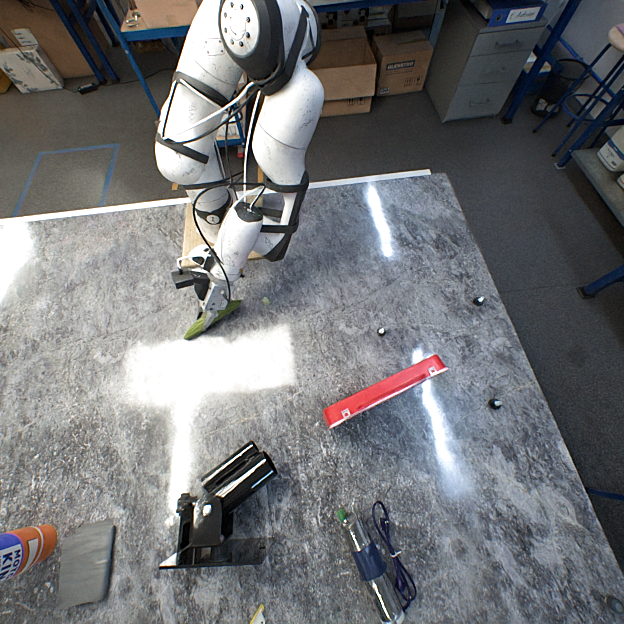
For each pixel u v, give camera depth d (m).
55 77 2.760
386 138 2.294
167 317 0.895
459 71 2.039
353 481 0.687
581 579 0.594
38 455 0.746
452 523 0.644
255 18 0.422
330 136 2.338
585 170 1.880
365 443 0.720
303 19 0.479
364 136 2.317
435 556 0.621
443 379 0.775
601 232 1.823
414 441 0.716
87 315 0.912
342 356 0.815
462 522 0.644
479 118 2.339
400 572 0.604
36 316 0.920
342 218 1.025
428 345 0.816
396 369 0.793
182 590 0.619
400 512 0.657
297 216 0.705
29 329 0.901
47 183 2.272
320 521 0.658
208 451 0.730
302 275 0.934
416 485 0.677
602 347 1.523
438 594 0.596
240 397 0.782
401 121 2.372
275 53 0.457
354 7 1.598
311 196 1.076
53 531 0.668
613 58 2.011
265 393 0.783
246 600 0.607
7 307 0.939
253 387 0.792
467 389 0.761
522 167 2.090
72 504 0.696
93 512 0.687
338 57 2.400
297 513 0.666
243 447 0.656
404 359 0.803
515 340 0.810
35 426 0.777
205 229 0.954
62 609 0.616
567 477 0.669
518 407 0.737
